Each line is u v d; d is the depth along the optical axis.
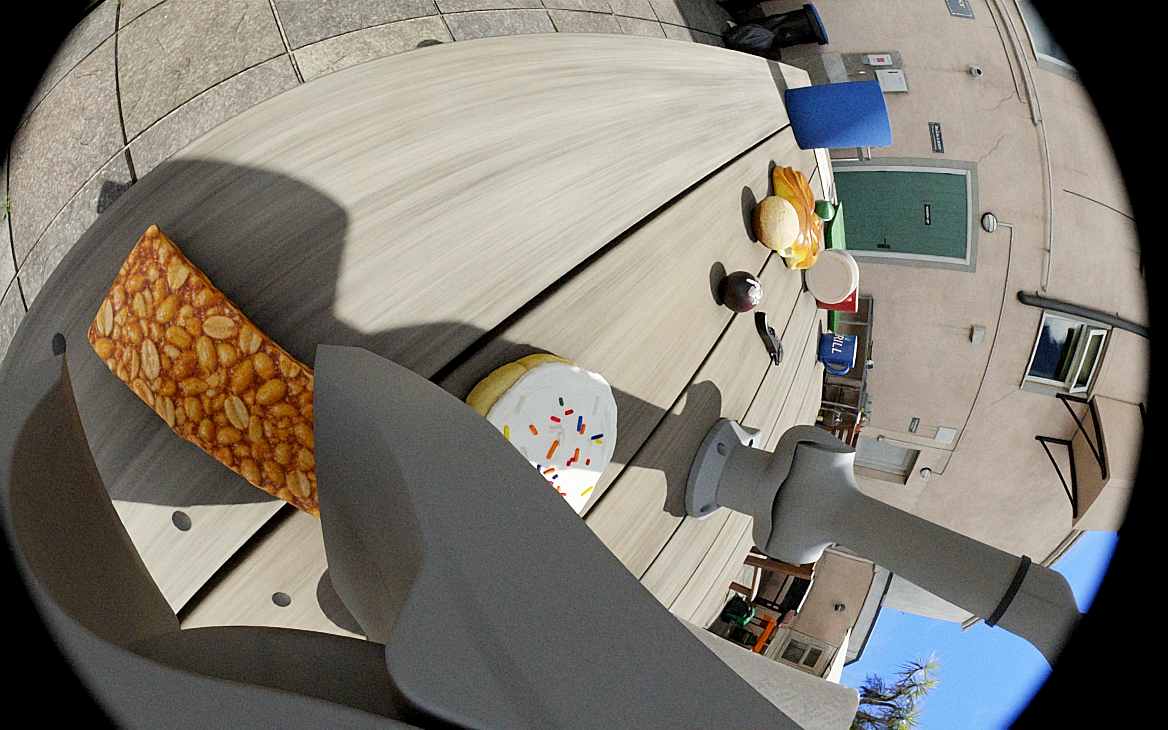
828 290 0.515
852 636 3.987
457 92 0.123
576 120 0.167
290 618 0.096
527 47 0.140
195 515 0.074
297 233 0.096
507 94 0.139
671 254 0.236
